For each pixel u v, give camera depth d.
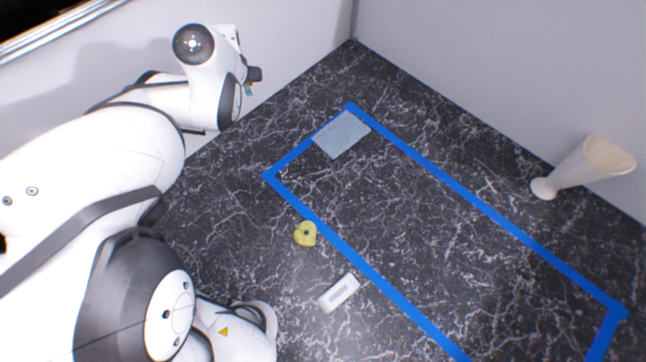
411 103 1.148
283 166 1.033
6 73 0.542
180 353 0.323
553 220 0.930
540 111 0.919
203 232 0.932
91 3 0.562
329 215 0.950
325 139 1.069
